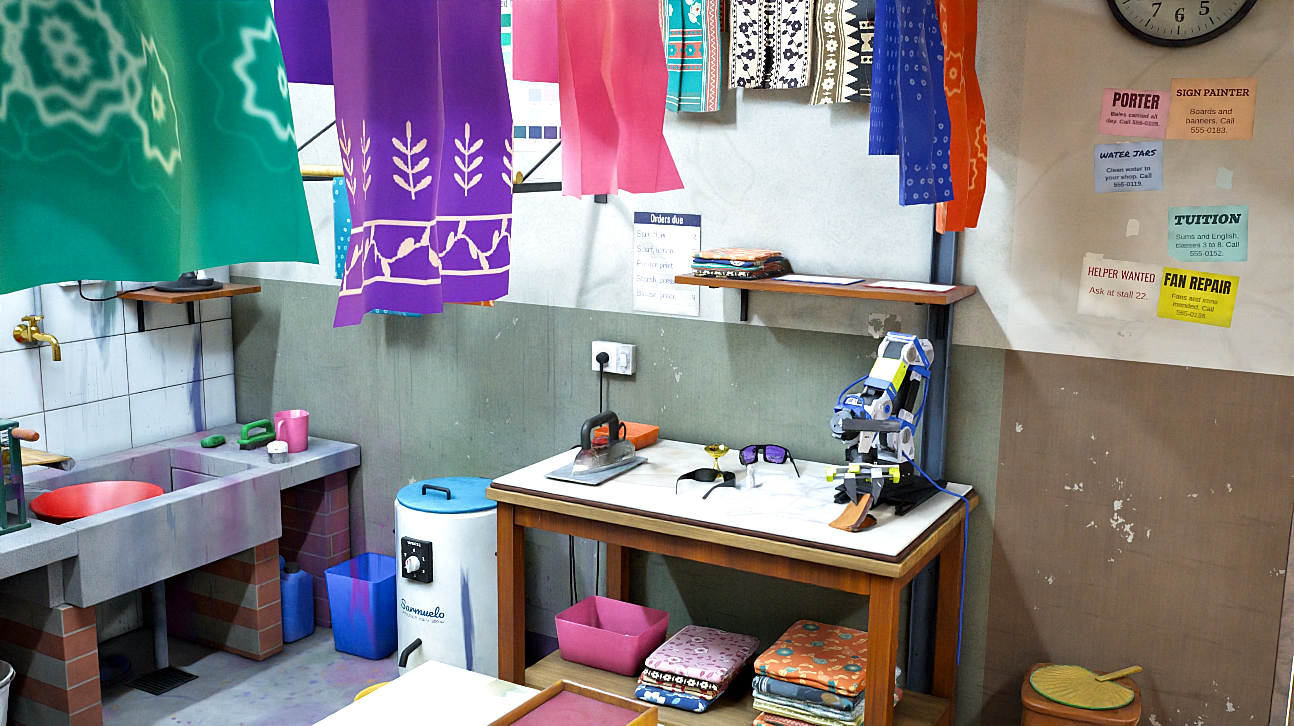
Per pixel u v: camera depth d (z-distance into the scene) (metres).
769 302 3.273
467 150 1.256
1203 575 2.830
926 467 3.119
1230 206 2.687
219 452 3.969
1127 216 2.796
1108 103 2.779
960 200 2.740
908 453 2.915
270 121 0.999
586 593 3.719
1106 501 2.914
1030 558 3.025
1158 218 2.764
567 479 3.023
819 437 3.259
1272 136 2.628
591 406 3.608
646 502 2.876
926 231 3.033
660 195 3.388
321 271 4.064
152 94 0.884
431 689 1.757
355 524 4.161
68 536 3.164
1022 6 2.841
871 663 2.619
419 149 1.169
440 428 3.909
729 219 3.295
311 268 4.085
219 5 0.967
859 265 3.132
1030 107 2.866
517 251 3.657
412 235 1.169
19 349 3.624
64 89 0.849
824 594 3.321
